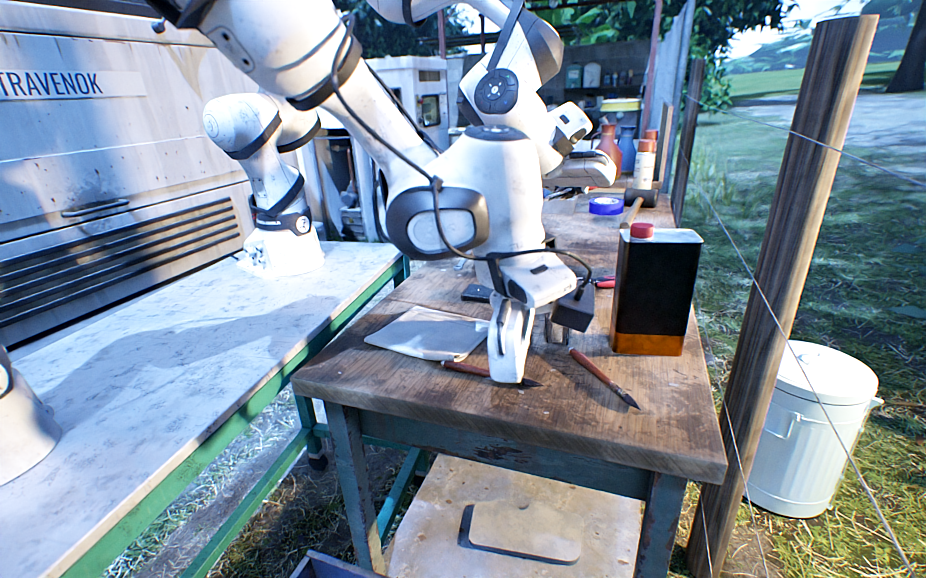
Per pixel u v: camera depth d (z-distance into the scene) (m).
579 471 0.686
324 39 0.400
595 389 0.657
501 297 0.592
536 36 0.677
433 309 0.924
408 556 1.042
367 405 0.688
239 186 2.042
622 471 0.659
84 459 0.533
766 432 1.352
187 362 0.721
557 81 7.854
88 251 1.482
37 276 1.370
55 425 0.576
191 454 0.558
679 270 0.664
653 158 1.633
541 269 0.511
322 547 1.390
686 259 0.655
